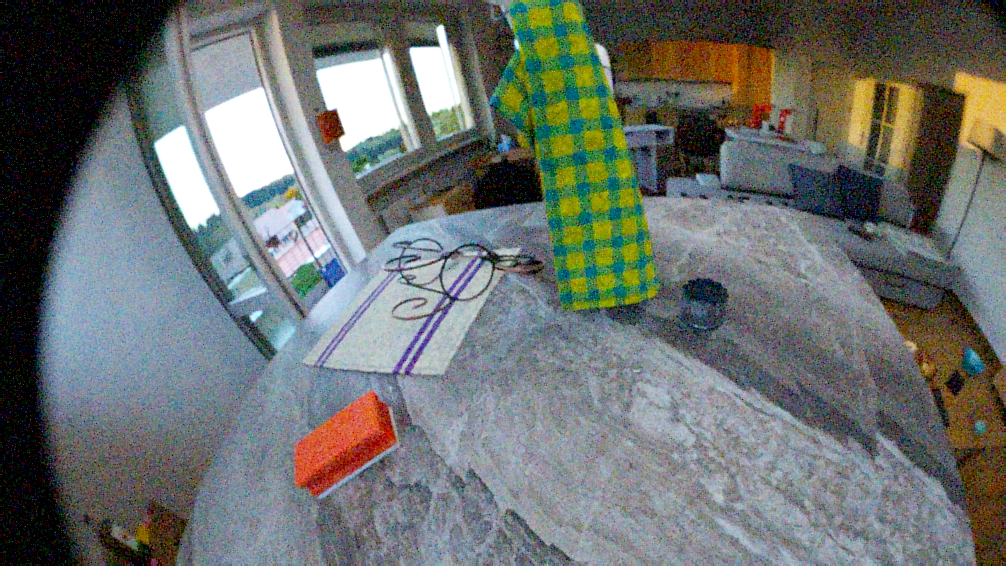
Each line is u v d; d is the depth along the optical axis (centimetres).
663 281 45.9
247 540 22.4
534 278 50.9
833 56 182.5
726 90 388.3
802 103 264.0
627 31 337.3
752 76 318.5
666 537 23.0
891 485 20.4
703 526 23.0
